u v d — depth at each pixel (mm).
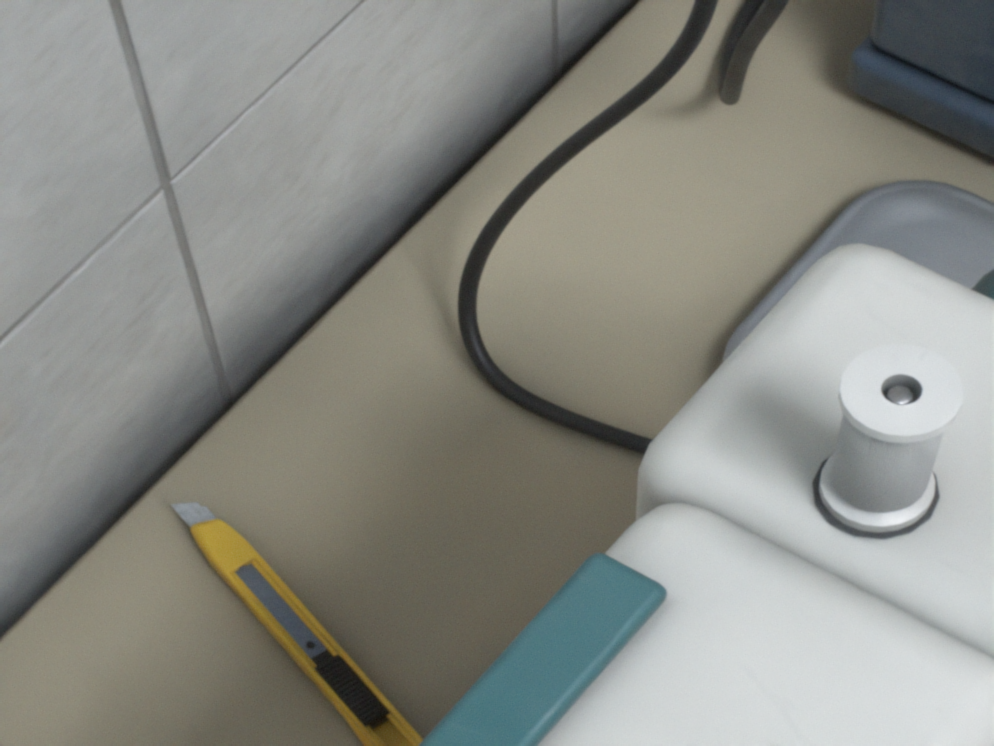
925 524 618
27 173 772
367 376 970
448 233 1001
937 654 602
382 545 935
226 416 963
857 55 997
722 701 597
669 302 983
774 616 607
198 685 909
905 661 600
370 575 929
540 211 1005
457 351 975
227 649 916
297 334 1013
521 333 978
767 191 1007
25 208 783
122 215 837
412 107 971
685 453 631
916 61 983
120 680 911
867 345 643
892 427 567
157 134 824
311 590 927
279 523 940
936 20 954
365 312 984
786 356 642
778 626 606
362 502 944
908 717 593
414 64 950
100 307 863
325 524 940
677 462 630
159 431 962
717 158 1016
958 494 622
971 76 971
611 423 958
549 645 597
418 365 972
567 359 972
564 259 994
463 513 941
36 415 872
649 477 635
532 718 588
